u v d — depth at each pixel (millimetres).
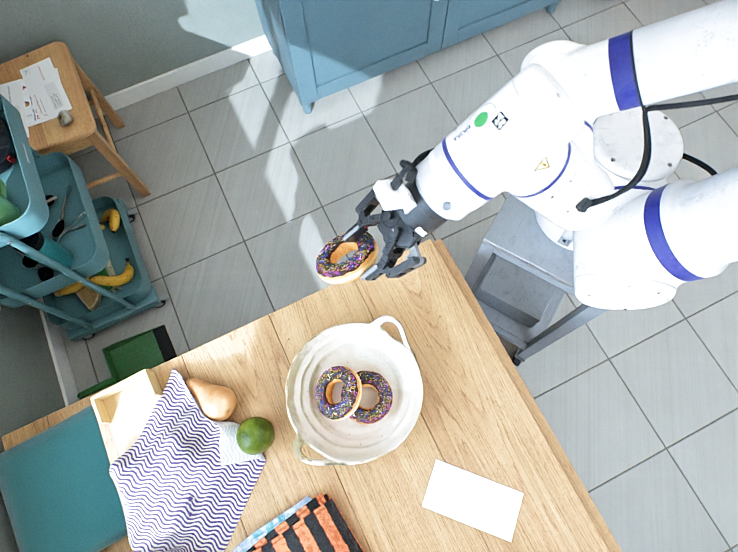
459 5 1938
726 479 1656
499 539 944
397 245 714
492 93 2170
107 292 1582
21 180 1267
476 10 2020
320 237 1966
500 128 571
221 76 2226
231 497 975
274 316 1092
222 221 1996
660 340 1810
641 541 1602
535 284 1553
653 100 663
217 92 2199
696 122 2104
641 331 1823
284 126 2135
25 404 1495
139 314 1878
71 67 1696
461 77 2200
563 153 613
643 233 772
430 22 1949
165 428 999
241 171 2068
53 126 1621
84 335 1753
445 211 645
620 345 1808
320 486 979
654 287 798
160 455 962
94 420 1226
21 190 1257
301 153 2090
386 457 994
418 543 944
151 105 2184
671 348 1800
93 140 1663
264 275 1919
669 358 1788
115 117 2086
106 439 1015
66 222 1548
